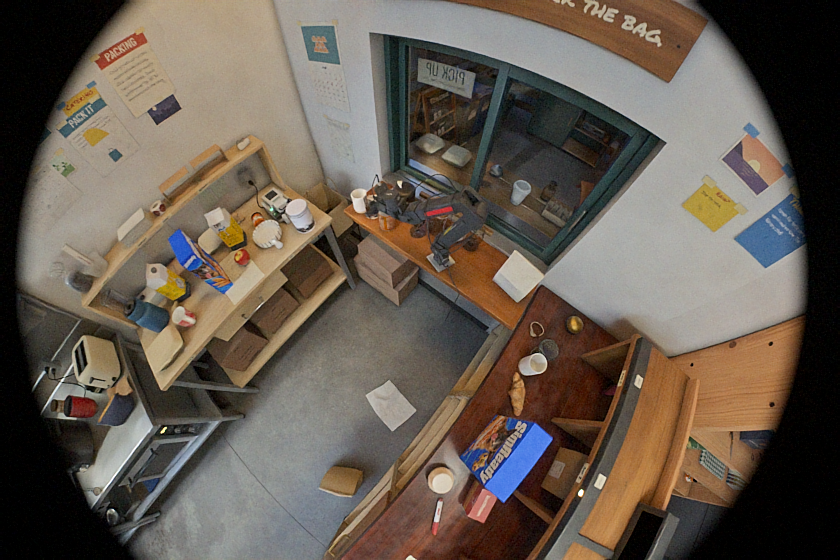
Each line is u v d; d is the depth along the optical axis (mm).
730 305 461
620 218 613
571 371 891
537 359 865
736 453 430
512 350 937
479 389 875
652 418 513
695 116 305
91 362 650
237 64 805
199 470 1282
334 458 1444
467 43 531
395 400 1649
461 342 1857
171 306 994
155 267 828
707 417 450
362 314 1947
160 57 535
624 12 260
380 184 879
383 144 1145
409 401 1651
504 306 993
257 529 1138
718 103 252
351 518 1178
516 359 920
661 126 376
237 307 1021
